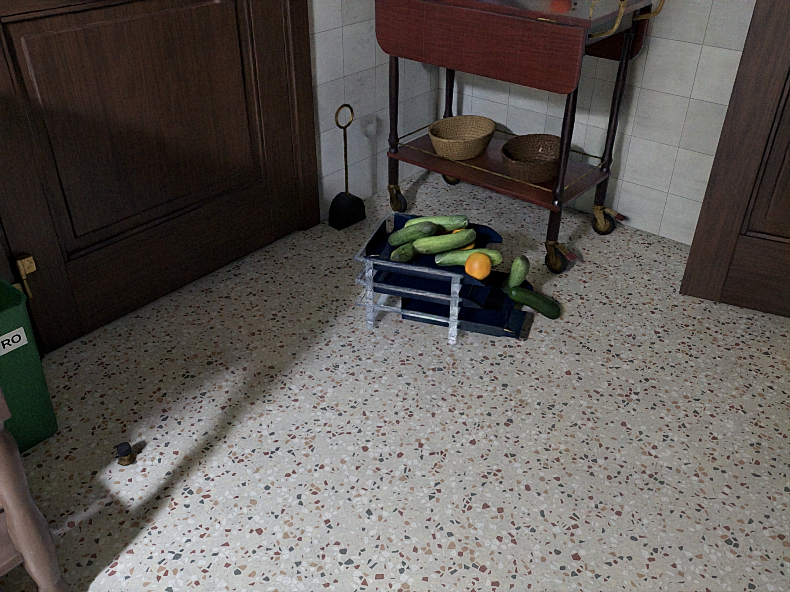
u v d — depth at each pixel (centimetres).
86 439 153.3
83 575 125.6
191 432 155.2
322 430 155.9
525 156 226.4
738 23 191.7
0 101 147.6
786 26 159.4
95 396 164.8
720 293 196.2
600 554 129.9
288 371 172.8
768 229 183.8
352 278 208.6
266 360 176.3
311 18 204.6
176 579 125.0
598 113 227.7
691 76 204.9
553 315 189.4
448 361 176.4
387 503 139.2
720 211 185.3
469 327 180.0
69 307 176.8
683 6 198.6
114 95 166.9
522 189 209.8
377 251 187.8
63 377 170.4
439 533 133.4
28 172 157.2
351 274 210.5
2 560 108.4
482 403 163.6
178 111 181.8
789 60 162.4
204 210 198.9
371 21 224.2
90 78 161.1
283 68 203.1
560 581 125.2
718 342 183.8
